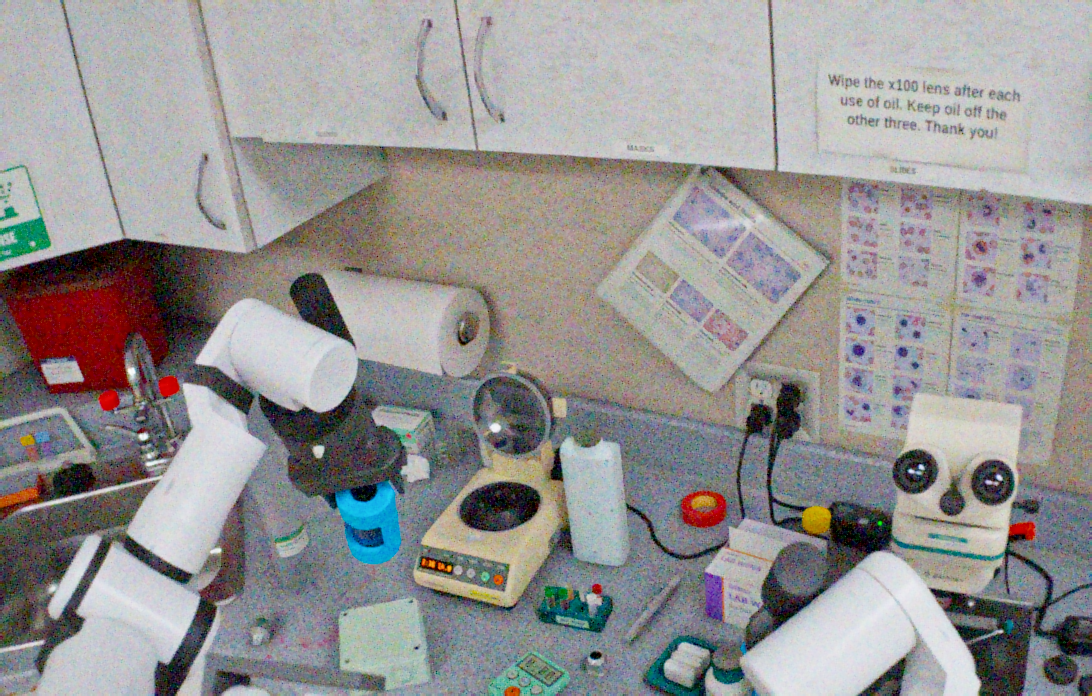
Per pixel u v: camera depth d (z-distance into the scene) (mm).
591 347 1570
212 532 821
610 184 1408
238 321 862
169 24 1237
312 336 840
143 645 739
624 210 1417
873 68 825
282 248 1833
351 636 1262
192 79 1264
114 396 1579
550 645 1287
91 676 666
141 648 734
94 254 1895
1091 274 1113
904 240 1221
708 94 918
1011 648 934
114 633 725
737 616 1265
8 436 1791
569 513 1392
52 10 1331
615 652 1262
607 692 1204
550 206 1479
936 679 605
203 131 1301
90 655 688
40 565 1747
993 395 1255
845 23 819
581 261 1499
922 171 847
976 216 1156
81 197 1468
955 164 826
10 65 1347
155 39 1264
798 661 591
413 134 1121
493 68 1024
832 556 1365
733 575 1247
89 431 1833
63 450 1835
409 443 1719
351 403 923
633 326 1509
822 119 871
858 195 1225
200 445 819
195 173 1351
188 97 1285
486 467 1661
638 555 1422
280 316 863
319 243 1774
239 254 1908
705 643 1234
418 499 1604
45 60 1360
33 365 2002
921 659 623
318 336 841
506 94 1032
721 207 1313
